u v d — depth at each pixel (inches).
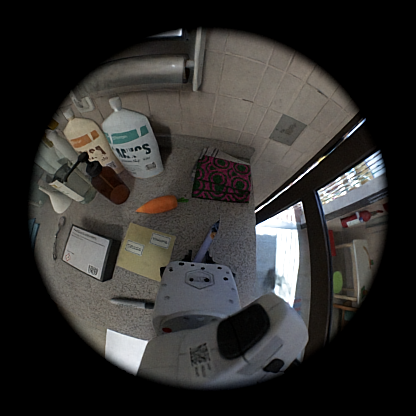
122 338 7.63
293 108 9.10
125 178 13.14
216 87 8.74
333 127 9.19
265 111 10.36
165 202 11.03
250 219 13.21
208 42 5.01
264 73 6.82
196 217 12.51
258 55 5.48
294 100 8.34
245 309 2.14
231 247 11.79
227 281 5.43
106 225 10.74
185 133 14.39
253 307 2.07
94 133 7.48
